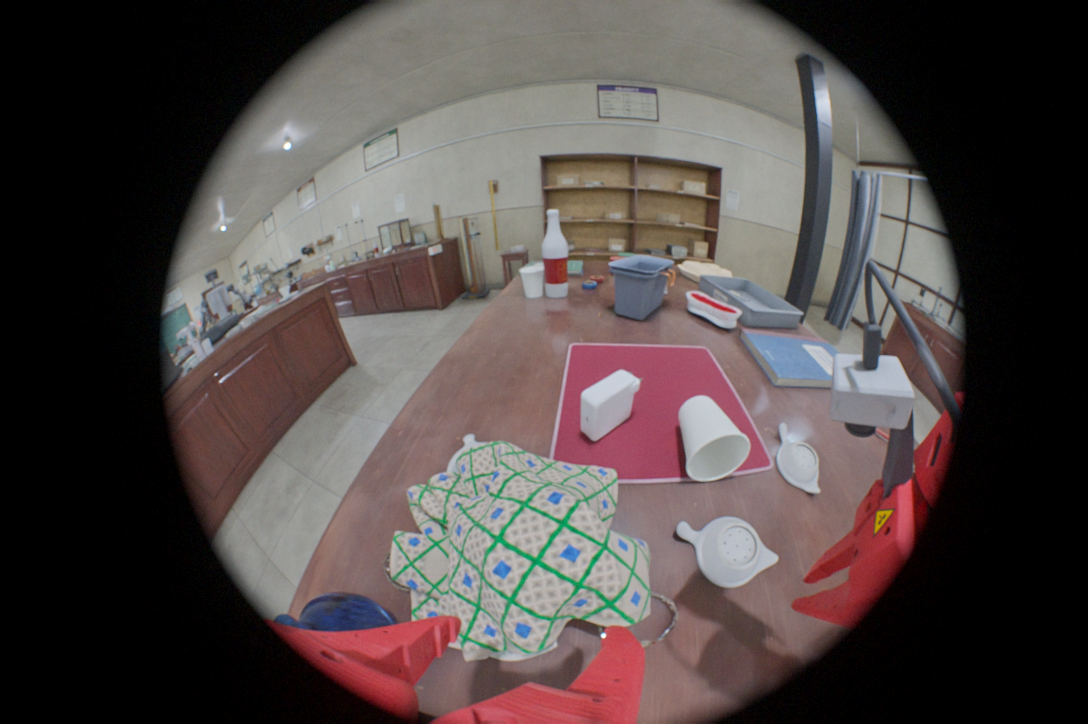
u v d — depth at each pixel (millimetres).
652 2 497
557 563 120
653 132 2237
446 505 209
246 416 770
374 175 2639
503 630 92
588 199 2833
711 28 604
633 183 2456
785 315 565
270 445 957
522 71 1645
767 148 1977
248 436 758
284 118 717
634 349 511
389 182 2730
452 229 3167
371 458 282
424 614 123
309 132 1255
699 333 568
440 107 2119
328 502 801
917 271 966
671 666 82
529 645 81
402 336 2445
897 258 1307
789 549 144
